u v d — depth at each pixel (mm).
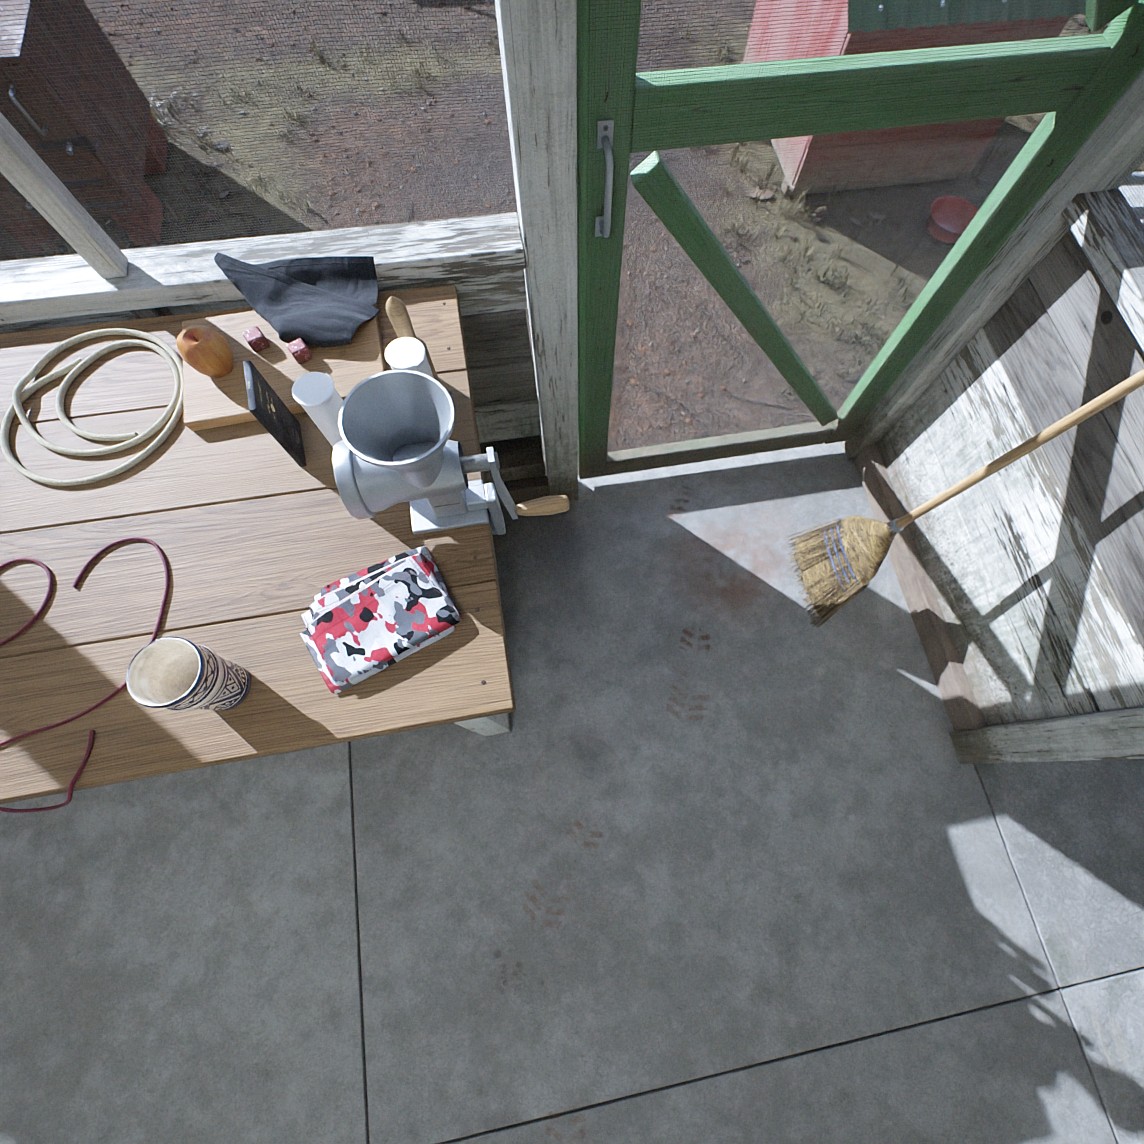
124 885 1387
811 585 1638
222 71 2354
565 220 876
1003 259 1169
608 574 1698
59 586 742
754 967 1384
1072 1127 1307
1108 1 775
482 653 736
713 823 1486
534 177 805
